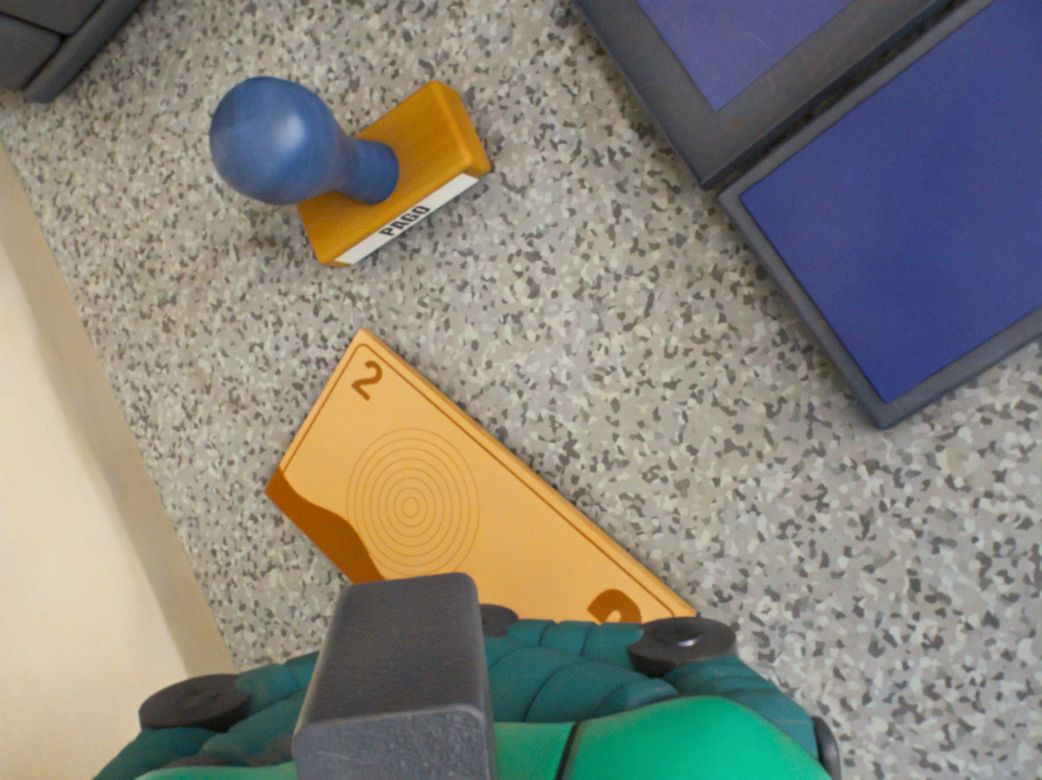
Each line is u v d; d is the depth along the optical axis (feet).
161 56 1.142
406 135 0.924
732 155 0.812
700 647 0.466
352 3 1.020
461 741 0.244
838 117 0.767
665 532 0.870
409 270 0.990
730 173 0.814
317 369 1.043
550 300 0.919
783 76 0.795
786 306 0.821
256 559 1.082
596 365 0.899
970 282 0.723
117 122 1.176
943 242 0.731
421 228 0.983
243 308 1.089
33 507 1.180
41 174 1.237
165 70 1.140
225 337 1.101
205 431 1.115
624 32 0.869
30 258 1.402
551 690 0.435
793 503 0.820
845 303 0.763
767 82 0.802
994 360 0.720
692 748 0.339
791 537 0.821
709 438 0.852
